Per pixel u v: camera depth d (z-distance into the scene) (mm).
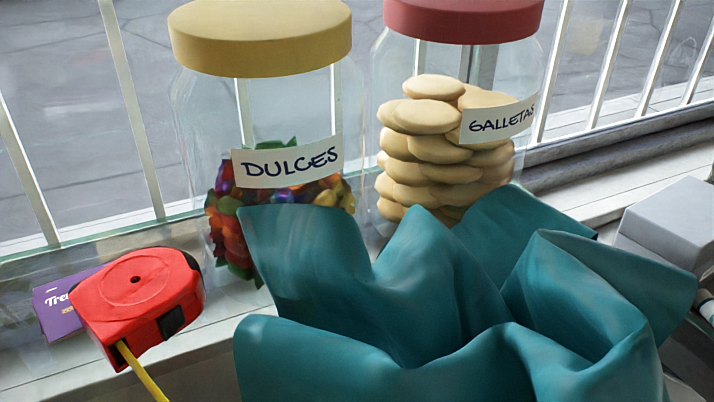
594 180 843
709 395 346
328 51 292
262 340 232
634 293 258
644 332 181
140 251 356
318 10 317
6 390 525
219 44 272
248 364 233
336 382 214
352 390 211
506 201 372
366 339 306
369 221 705
